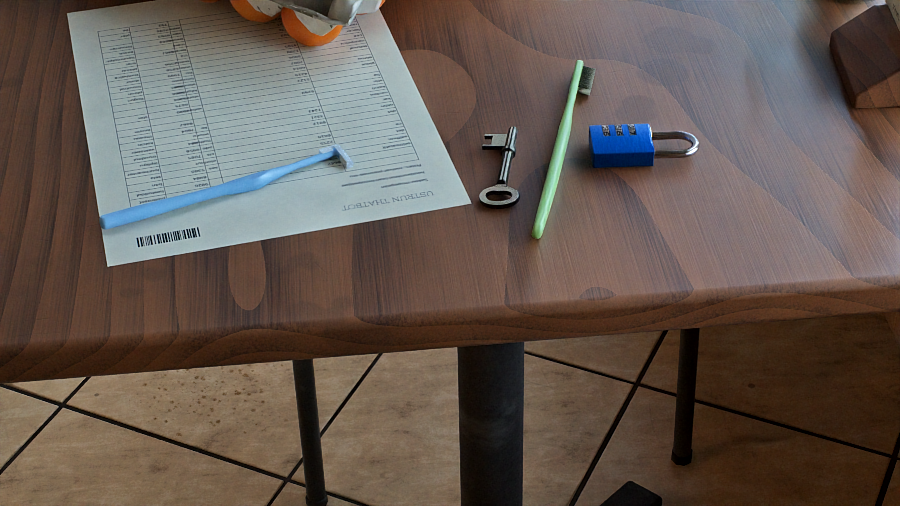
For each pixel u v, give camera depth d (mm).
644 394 1896
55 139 999
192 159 978
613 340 1972
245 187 946
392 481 1792
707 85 1033
